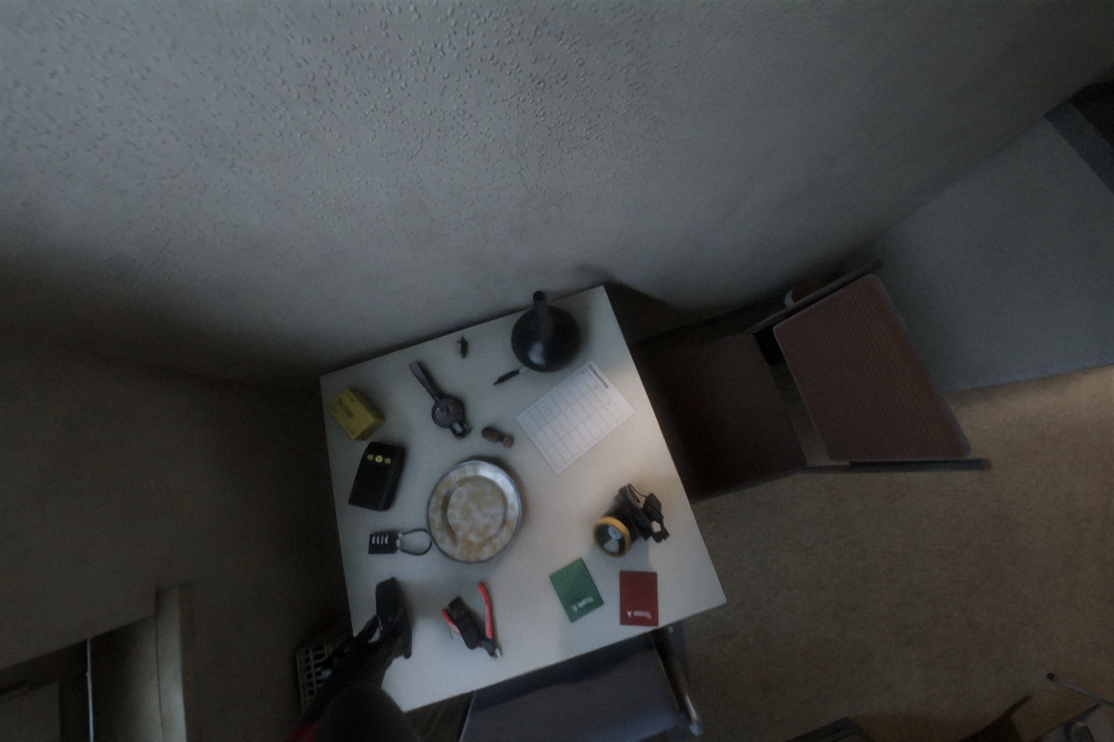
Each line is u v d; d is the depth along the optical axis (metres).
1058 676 1.058
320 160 0.318
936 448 0.542
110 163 0.257
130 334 0.442
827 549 1.210
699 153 0.476
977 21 0.392
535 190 0.447
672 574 0.568
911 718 1.056
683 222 0.638
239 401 0.652
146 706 0.391
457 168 0.378
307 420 0.816
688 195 0.563
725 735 1.073
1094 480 1.220
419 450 0.644
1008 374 0.873
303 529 0.703
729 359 0.933
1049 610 1.114
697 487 0.847
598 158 0.429
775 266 1.049
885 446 0.624
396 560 0.593
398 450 0.626
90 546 0.382
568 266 0.659
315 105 0.274
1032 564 1.157
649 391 0.919
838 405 0.704
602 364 0.674
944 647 1.106
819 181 0.648
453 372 0.684
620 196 0.512
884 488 1.255
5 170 0.232
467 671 0.542
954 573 1.165
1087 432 1.269
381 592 0.569
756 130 0.466
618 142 0.414
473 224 0.469
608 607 0.559
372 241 0.438
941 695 1.068
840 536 1.219
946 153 0.693
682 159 0.477
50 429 0.378
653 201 0.549
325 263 0.446
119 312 0.401
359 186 0.358
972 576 1.159
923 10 0.359
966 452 0.512
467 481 0.619
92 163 0.252
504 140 0.364
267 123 0.274
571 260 0.642
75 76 0.204
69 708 0.373
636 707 0.456
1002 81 0.517
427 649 0.553
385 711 0.280
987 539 1.189
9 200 0.250
